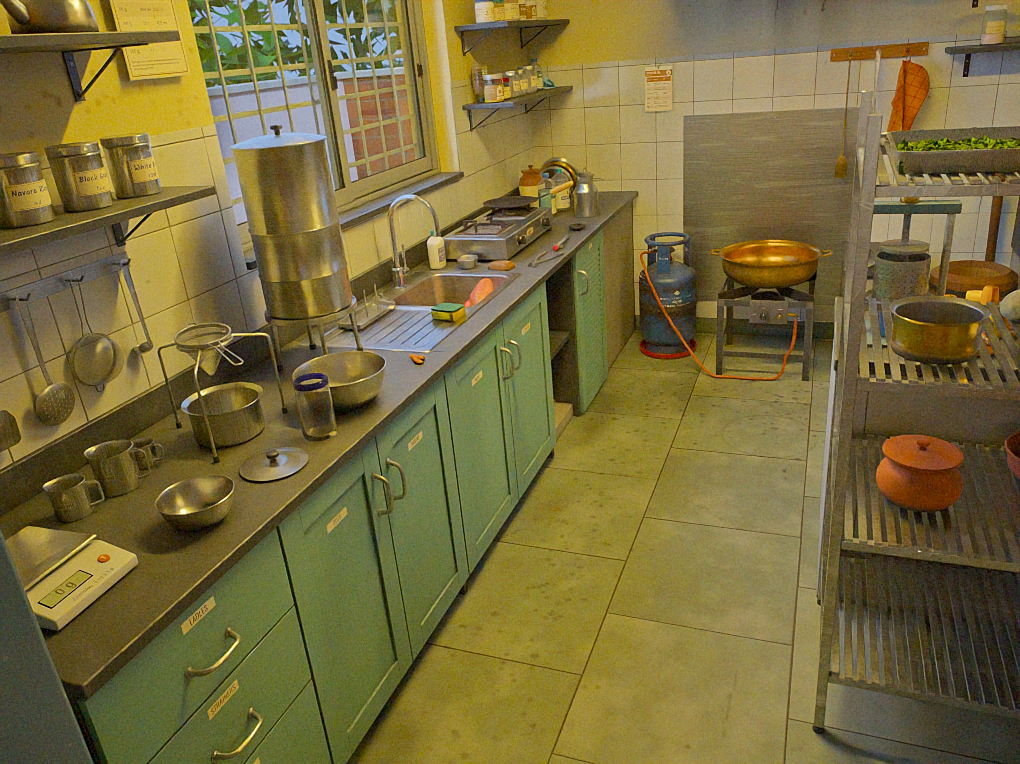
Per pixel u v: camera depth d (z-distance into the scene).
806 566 2.667
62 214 1.671
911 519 2.302
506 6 3.762
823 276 4.378
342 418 2.026
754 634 2.392
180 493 1.652
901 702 2.116
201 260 2.228
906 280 2.171
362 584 2.015
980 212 3.995
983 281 3.574
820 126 4.089
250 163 2.084
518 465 3.020
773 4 3.953
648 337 4.425
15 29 1.563
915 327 1.665
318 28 2.848
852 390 1.663
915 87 3.792
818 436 3.479
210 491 1.674
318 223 2.173
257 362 2.455
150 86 2.026
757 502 3.041
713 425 3.653
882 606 2.169
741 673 2.253
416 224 3.387
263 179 2.091
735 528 2.899
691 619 2.474
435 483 2.372
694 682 2.236
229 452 1.900
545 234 3.732
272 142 2.080
